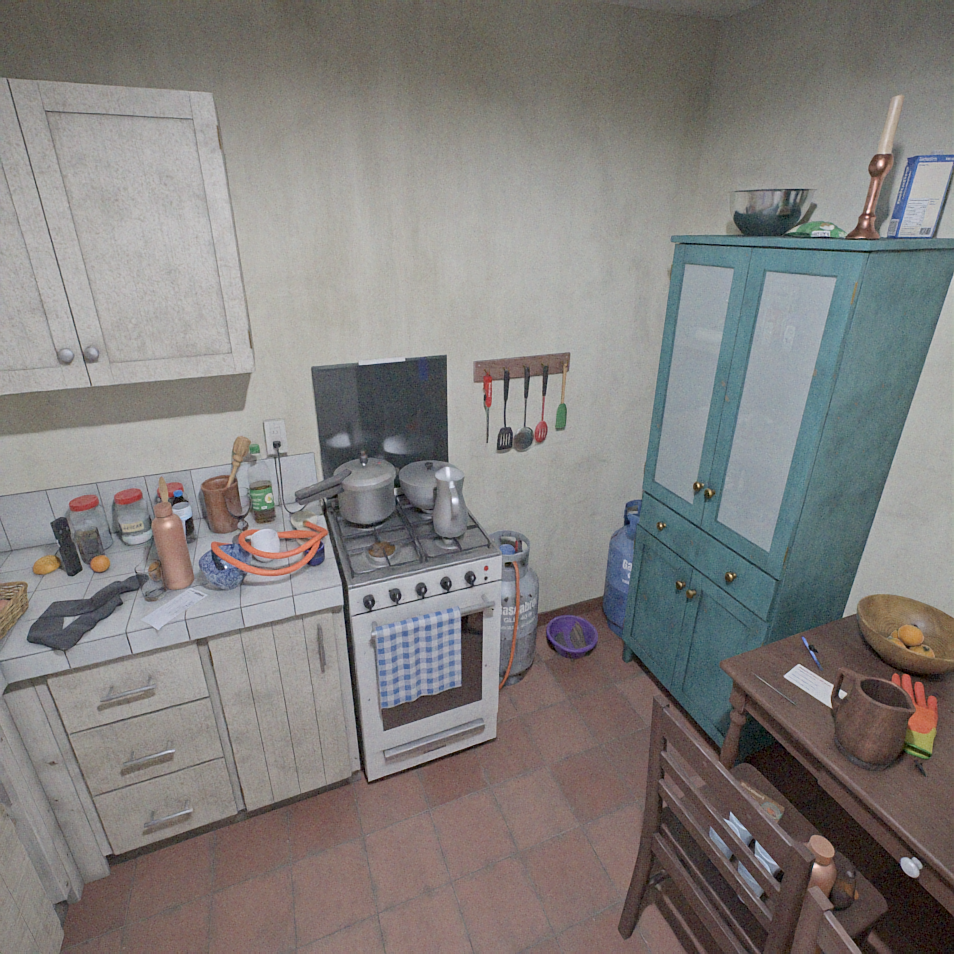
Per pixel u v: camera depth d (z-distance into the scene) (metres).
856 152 1.671
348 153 1.768
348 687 1.858
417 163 1.855
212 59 1.559
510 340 2.219
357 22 1.653
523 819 1.940
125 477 1.870
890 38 1.545
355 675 1.864
